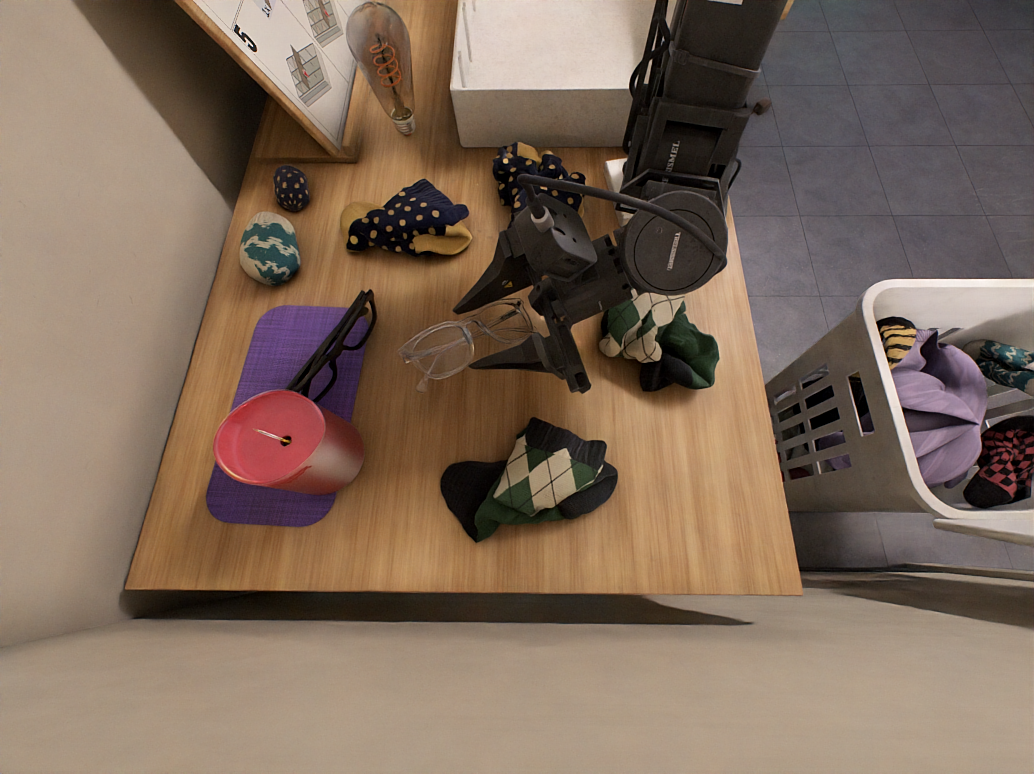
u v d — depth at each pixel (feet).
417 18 2.038
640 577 1.217
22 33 1.034
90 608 1.196
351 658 0.928
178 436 1.371
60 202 1.118
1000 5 5.682
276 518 1.278
